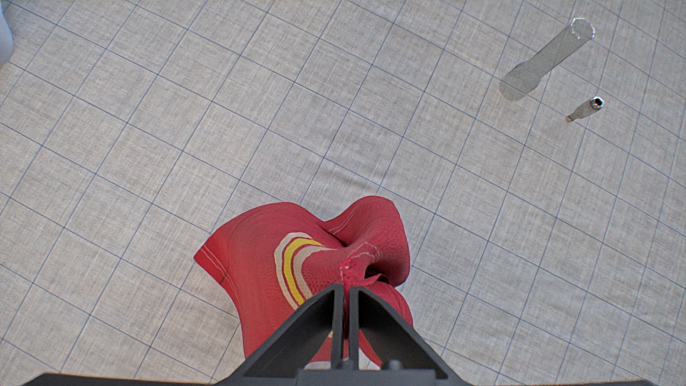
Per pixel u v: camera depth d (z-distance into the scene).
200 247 0.430
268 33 0.488
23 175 0.425
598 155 0.515
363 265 0.163
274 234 0.251
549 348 0.463
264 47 0.484
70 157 0.434
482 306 0.462
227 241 0.391
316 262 0.175
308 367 0.428
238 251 0.342
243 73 0.475
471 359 0.450
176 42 0.472
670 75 0.556
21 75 0.443
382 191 0.471
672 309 0.492
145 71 0.461
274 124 0.469
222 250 0.418
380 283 0.230
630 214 0.507
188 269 0.430
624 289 0.488
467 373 0.447
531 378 0.455
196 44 0.474
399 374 0.072
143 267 0.425
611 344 0.474
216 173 0.451
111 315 0.412
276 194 0.456
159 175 0.443
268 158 0.461
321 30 0.497
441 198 0.478
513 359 0.456
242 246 0.312
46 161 0.430
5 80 0.439
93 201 0.430
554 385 0.066
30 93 0.440
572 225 0.494
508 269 0.474
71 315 0.407
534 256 0.480
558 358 0.462
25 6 0.457
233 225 0.389
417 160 0.483
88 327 0.407
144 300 0.419
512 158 0.499
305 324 0.123
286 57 0.485
